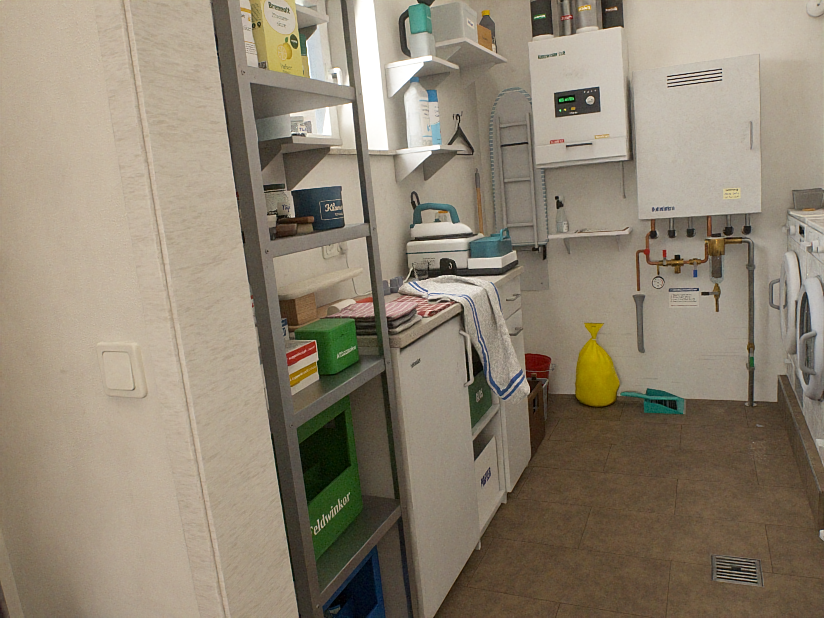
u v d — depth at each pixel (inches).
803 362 83.37
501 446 97.35
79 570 40.91
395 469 64.65
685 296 131.24
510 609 74.10
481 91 139.81
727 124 114.33
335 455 63.08
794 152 118.05
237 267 36.93
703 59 121.08
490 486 94.27
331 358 56.74
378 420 65.31
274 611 39.46
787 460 102.90
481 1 135.80
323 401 51.41
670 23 122.10
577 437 121.20
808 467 89.76
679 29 121.68
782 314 116.84
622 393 132.69
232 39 41.69
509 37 135.01
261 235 44.28
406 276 106.07
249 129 43.20
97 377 36.17
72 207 34.22
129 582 38.95
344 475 60.08
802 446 95.03
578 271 139.25
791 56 115.05
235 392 36.60
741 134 113.74
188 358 33.28
